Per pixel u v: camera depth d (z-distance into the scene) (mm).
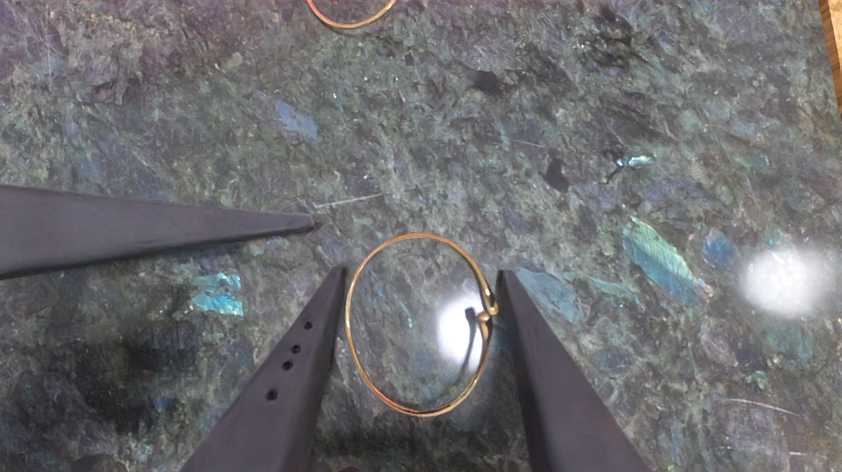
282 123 189
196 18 197
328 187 185
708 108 184
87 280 182
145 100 192
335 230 182
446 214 181
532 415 120
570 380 120
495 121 186
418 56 191
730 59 187
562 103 186
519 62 189
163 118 191
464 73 189
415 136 186
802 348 170
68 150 190
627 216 179
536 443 115
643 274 176
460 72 190
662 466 166
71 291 182
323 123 188
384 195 183
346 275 179
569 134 184
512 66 189
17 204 103
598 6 192
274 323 178
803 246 175
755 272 174
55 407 176
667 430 168
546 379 120
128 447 173
